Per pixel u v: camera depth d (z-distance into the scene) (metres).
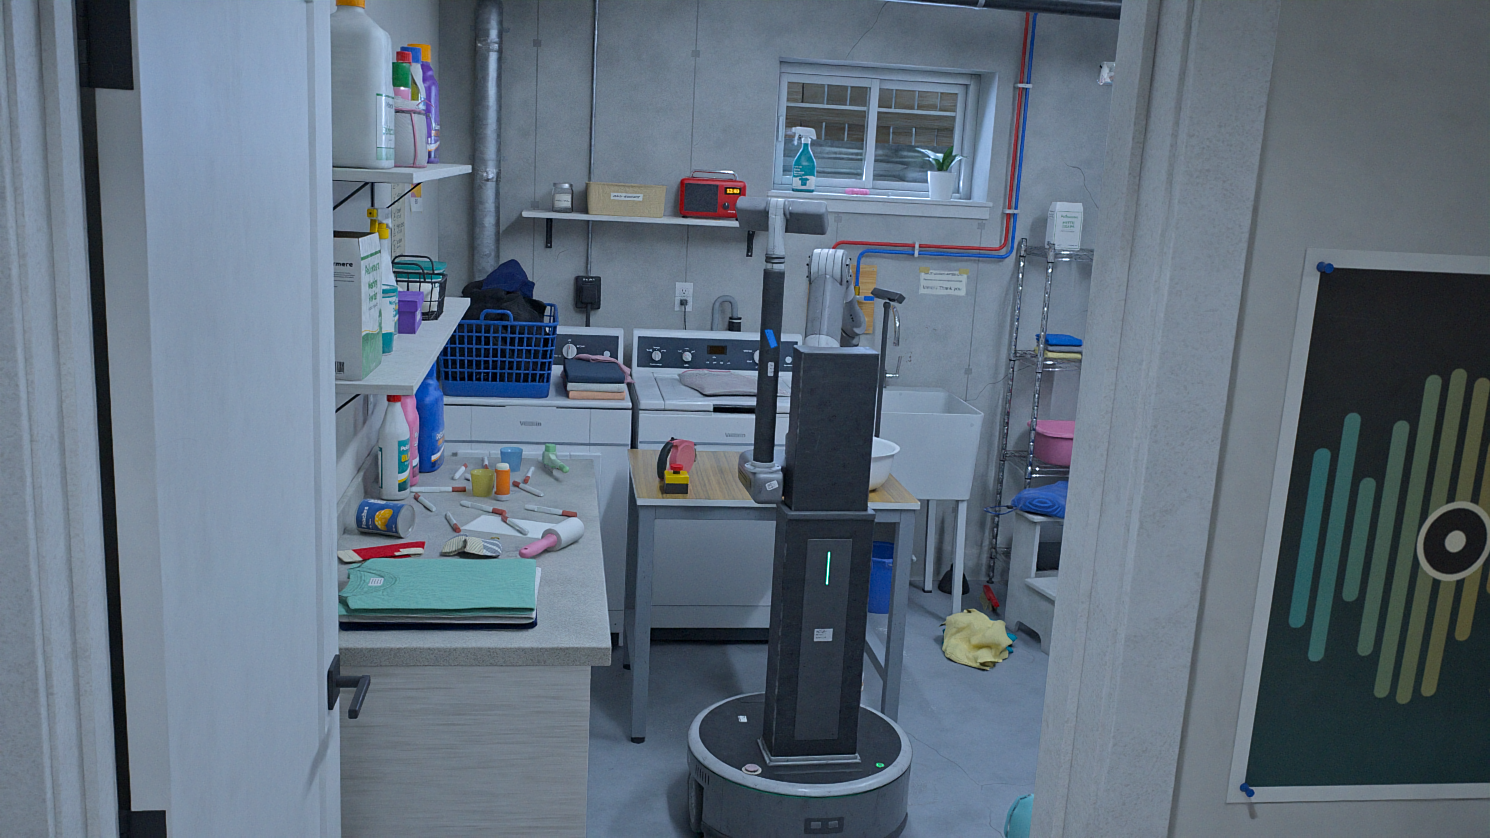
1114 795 1.101
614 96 4.868
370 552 2.601
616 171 4.929
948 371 5.286
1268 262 1.030
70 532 0.992
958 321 5.246
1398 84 1.012
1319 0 0.989
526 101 4.828
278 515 1.582
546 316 5.012
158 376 1.069
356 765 2.188
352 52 2.028
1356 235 1.035
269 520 1.533
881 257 5.144
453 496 3.087
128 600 1.091
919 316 5.219
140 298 1.040
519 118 4.838
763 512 3.696
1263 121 0.989
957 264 5.193
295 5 1.609
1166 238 1.009
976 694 4.294
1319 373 1.056
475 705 2.194
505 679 2.191
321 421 1.812
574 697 2.215
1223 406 1.036
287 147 1.582
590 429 4.300
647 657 3.745
